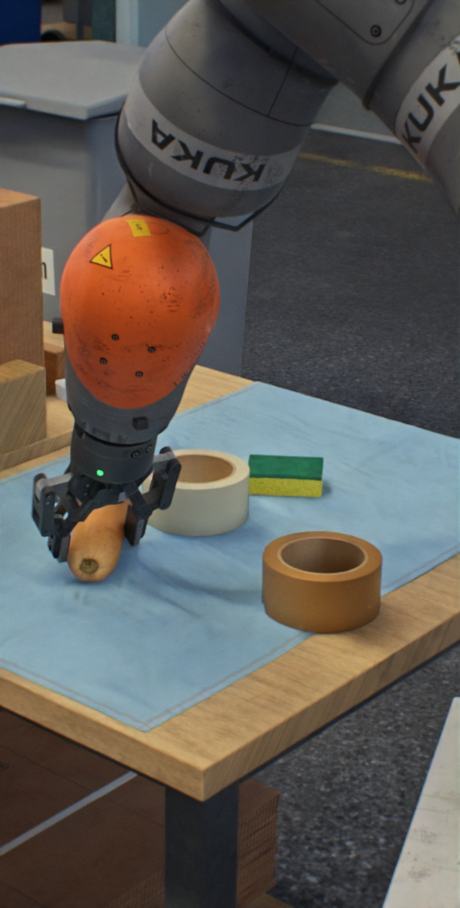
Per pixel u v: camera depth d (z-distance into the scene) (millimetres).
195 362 1492
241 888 2171
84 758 2248
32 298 1961
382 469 1940
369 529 1791
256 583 1671
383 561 1721
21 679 1494
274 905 2195
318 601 1568
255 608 1614
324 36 1150
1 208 1892
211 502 1755
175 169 1317
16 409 1909
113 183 3346
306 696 1476
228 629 1583
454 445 2005
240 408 2110
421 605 1636
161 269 1402
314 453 1980
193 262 1419
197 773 1374
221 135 1291
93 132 3274
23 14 8579
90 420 1517
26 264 1941
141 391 1475
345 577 1568
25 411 1921
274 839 2203
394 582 1678
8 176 3446
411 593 1659
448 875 1201
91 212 3337
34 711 1484
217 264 3659
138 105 1321
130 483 1612
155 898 2038
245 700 1468
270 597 1596
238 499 1775
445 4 1113
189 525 1762
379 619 1608
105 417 1505
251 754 1416
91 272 1407
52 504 1594
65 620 1594
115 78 3401
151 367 1450
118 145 1363
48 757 2249
